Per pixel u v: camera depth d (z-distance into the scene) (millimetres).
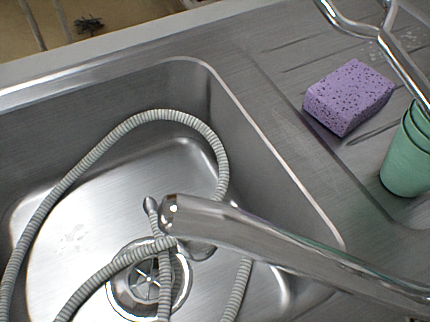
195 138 599
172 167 577
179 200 172
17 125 458
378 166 403
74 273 480
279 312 451
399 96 465
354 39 530
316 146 410
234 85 465
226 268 486
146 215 530
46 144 499
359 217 360
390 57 245
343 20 247
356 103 407
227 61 491
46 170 531
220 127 521
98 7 2137
